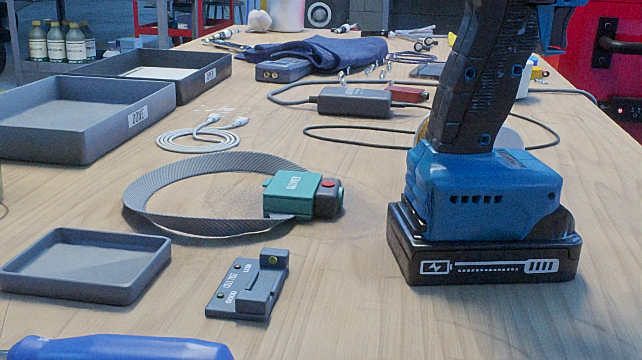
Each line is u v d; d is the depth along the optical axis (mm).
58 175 574
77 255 420
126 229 470
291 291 393
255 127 750
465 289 403
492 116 393
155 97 746
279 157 592
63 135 590
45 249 423
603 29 1384
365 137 725
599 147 719
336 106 811
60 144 593
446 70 406
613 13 1374
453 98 387
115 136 652
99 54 3529
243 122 754
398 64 1209
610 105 1415
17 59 3115
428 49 1383
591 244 473
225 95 907
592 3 1374
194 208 513
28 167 592
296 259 434
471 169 397
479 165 400
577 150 705
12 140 599
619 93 1426
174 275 407
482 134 398
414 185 420
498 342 348
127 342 288
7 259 420
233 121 754
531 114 860
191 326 353
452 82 390
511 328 362
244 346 337
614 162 668
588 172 633
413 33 1530
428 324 363
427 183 392
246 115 802
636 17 1369
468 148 399
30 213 492
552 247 405
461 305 384
